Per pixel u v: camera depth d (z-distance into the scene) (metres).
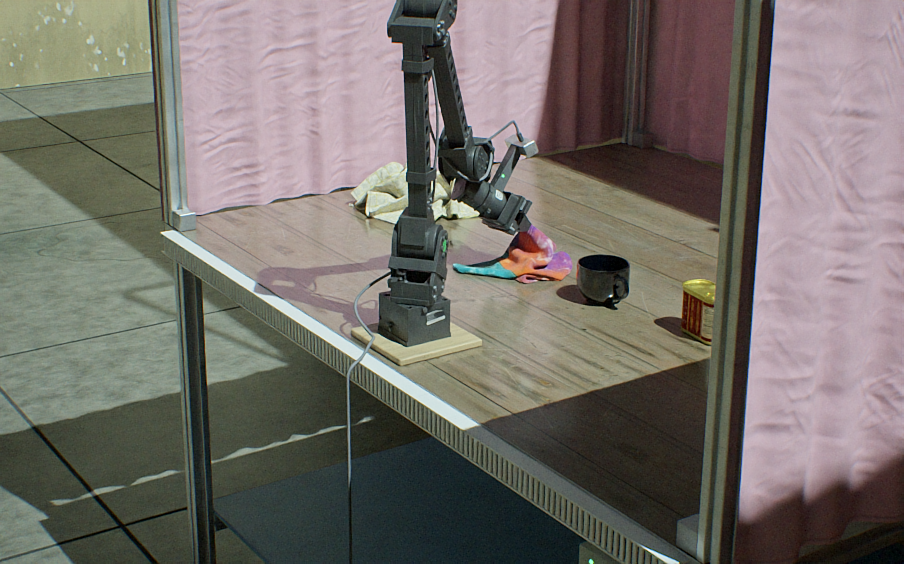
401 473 3.534
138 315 5.140
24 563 3.589
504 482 2.151
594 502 2.011
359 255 2.960
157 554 3.634
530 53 3.603
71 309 5.189
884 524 2.025
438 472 3.541
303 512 3.352
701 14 3.580
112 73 8.761
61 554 3.630
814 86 1.653
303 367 4.726
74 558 3.613
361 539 3.240
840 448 1.863
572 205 3.292
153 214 6.235
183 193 3.113
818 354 1.803
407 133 2.421
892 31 1.707
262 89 3.202
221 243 3.023
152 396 4.508
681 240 3.067
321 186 3.353
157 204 6.370
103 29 8.656
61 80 8.602
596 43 3.705
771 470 1.806
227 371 4.691
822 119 1.672
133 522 3.781
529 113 3.652
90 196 6.473
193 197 3.190
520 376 2.401
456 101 2.589
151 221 6.144
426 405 2.300
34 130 7.554
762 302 1.717
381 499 3.412
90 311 5.172
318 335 2.568
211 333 4.990
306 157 3.331
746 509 1.808
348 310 2.673
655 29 3.725
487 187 2.805
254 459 4.119
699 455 2.140
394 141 3.464
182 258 3.024
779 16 1.596
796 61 1.636
